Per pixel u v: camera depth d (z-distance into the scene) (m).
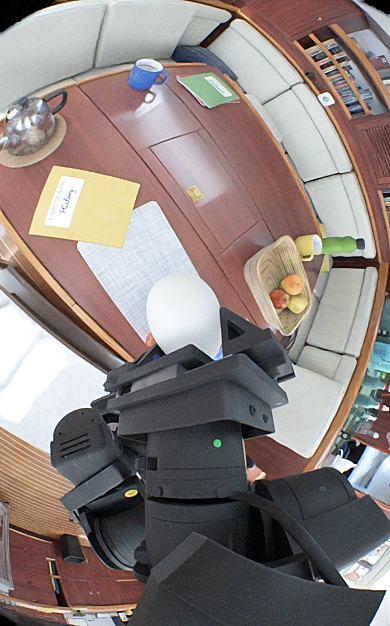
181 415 0.088
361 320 1.097
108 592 0.549
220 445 0.087
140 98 0.316
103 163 0.338
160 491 0.070
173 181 0.443
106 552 0.078
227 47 0.427
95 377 0.579
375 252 1.147
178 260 0.495
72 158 0.294
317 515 0.059
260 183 0.601
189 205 0.482
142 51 0.309
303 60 0.372
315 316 1.411
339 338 1.186
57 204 0.307
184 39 0.346
